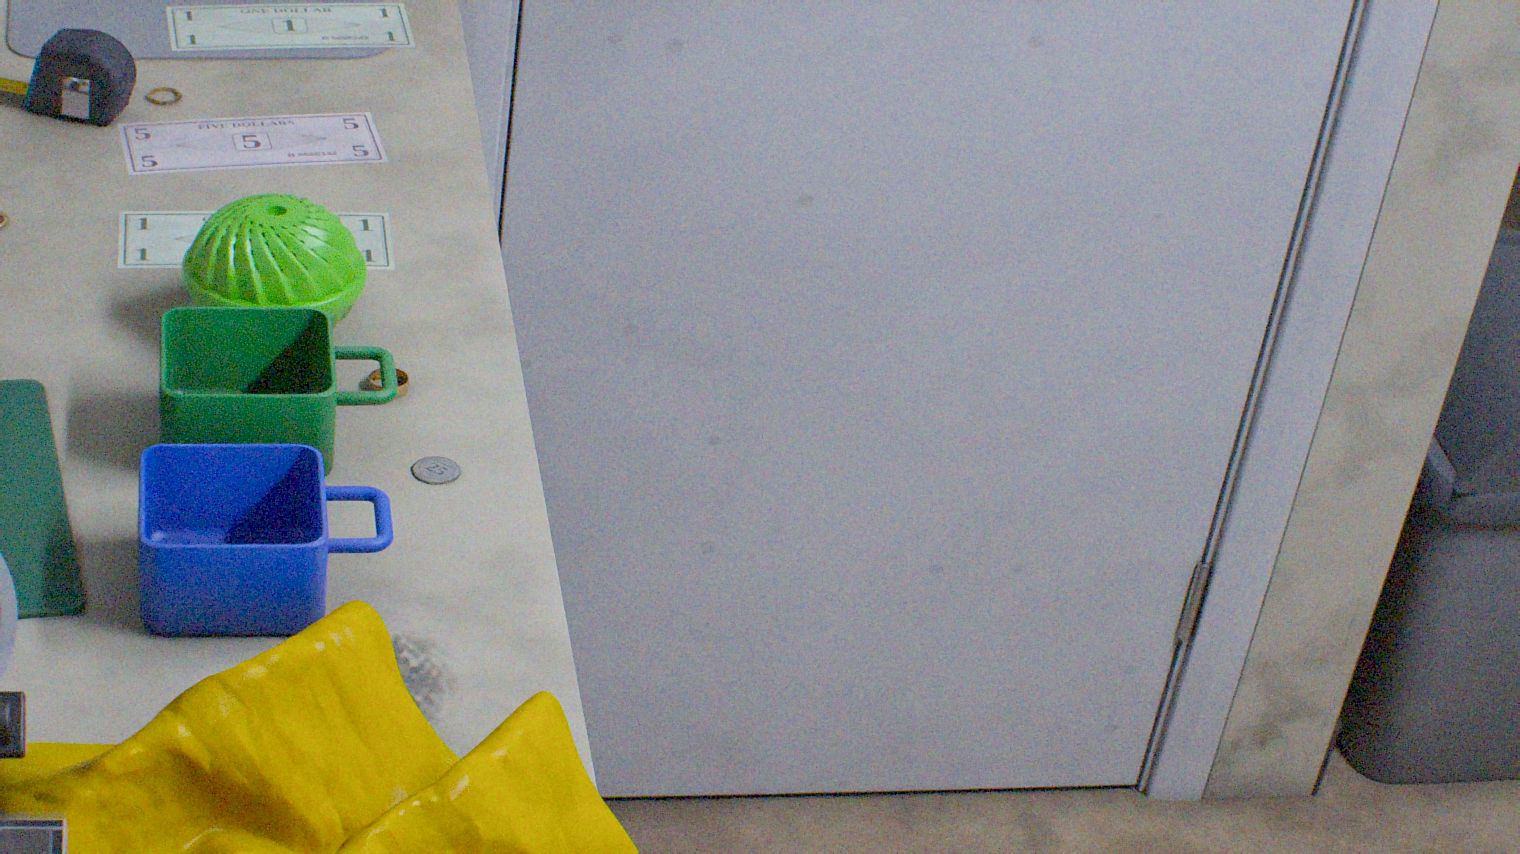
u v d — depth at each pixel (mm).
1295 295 2400
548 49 2166
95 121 1837
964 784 2722
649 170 2247
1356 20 2250
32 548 1478
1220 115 2291
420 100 1908
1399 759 2783
